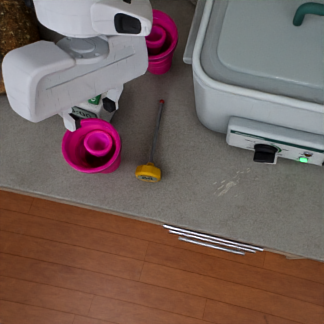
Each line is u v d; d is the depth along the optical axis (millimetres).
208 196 691
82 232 1563
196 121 721
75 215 1577
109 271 1532
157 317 1498
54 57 484
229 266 1542
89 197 687
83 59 506
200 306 1508
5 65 478
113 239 1558
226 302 1513
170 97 730
